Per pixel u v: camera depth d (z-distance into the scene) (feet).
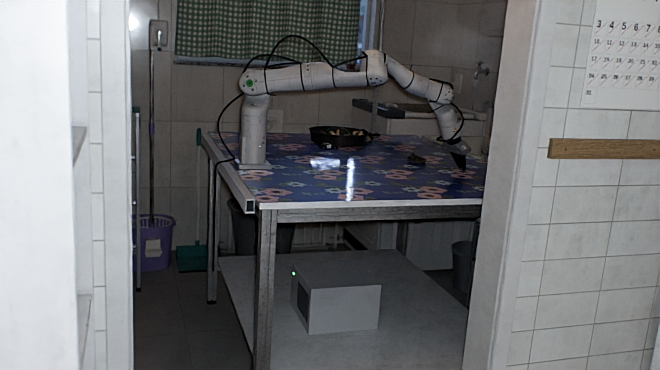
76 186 3.866
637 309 5.775
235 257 10.091
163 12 11.290
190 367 8.156
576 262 5.410
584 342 5.667
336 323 7.704
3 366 2.748
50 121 2.568
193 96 11.812
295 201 5.842
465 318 8.387
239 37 11.581
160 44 11.153
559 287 5.418
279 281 9.226
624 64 5.056
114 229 4.080
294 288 8.251
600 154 5.143
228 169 7.059
